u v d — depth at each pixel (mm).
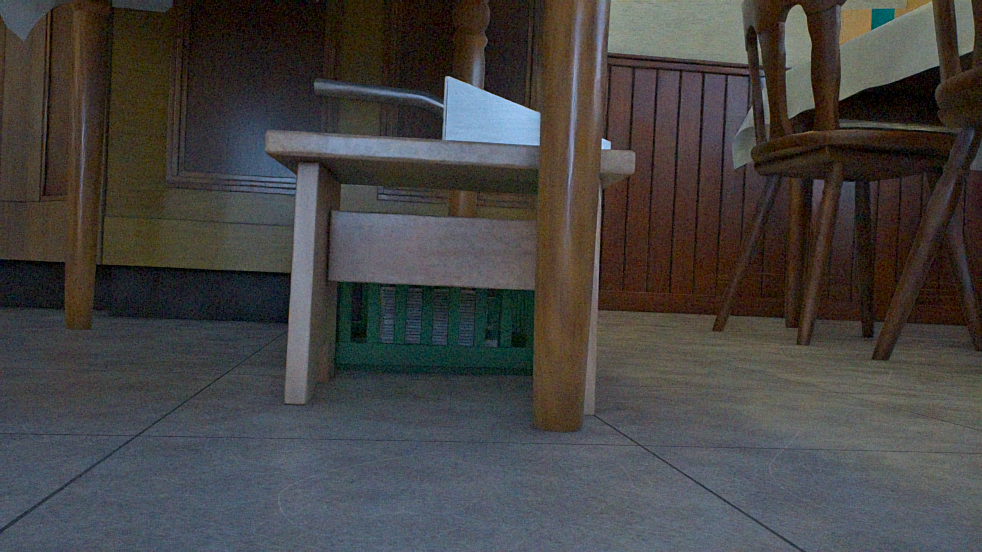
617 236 3372
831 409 823
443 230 794
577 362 631
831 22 1808
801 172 2056
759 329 2385
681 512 423
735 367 1209
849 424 734
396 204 1690
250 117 1650
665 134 3393
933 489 502
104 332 1301
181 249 1630
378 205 1686
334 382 847
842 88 2191
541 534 376
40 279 1848
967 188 3572
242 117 1648
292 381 697
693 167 3410
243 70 1647
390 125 1680
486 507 415
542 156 637
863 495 478
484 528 381
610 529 388
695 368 1166
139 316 1675
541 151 639
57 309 1813
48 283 1850
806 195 2556
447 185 861
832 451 605
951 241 1879
